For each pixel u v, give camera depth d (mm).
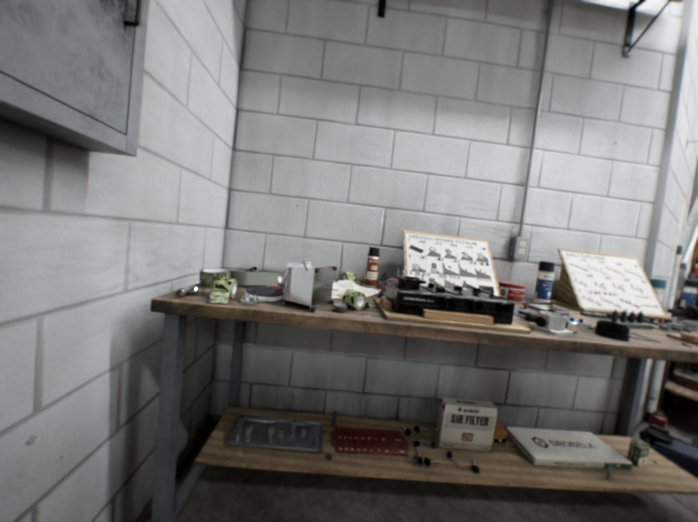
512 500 1095
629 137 1321
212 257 1165
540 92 1259
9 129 400
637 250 1356
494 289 1135
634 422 1323
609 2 1279
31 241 449
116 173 610
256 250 1285
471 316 699
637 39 1243
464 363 1356
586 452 1138
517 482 983
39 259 465
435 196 1302
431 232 1311
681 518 1079
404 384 1351
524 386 1375
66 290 521
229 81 1136
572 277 1200
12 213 418
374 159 1281
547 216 1328
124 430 725
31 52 339
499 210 1317
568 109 1301
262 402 1329
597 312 1131
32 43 338
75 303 544
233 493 1000
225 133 1157
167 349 676
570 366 1378
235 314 648
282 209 1278
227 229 1277
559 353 1372
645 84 1309
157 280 802
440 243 1224
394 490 1088
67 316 528
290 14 1229
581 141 1313
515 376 1370
